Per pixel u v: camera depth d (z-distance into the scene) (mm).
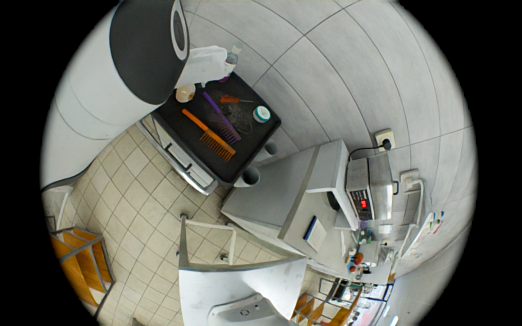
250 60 423
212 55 133
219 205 1111
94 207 389
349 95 341
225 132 351
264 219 502
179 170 257
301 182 501
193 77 169
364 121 373
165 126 241
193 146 295
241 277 250
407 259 719
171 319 454
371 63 193
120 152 638
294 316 1224
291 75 408
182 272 181
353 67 250
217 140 326
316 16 158
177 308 570
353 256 765
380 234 798
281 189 576
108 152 552
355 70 253
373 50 150
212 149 320
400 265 979
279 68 406
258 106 410
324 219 504
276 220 446
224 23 281
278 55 358
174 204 887
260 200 645
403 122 242
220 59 146
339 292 2196
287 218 412
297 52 316
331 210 553
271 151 534
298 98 478
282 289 307
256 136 414
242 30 302
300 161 628
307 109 496
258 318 168
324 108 447
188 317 137
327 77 339
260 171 970
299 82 417
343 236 597
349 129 444
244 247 1157
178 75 54
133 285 413
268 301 244
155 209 783
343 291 2094
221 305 193
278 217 450
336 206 557
